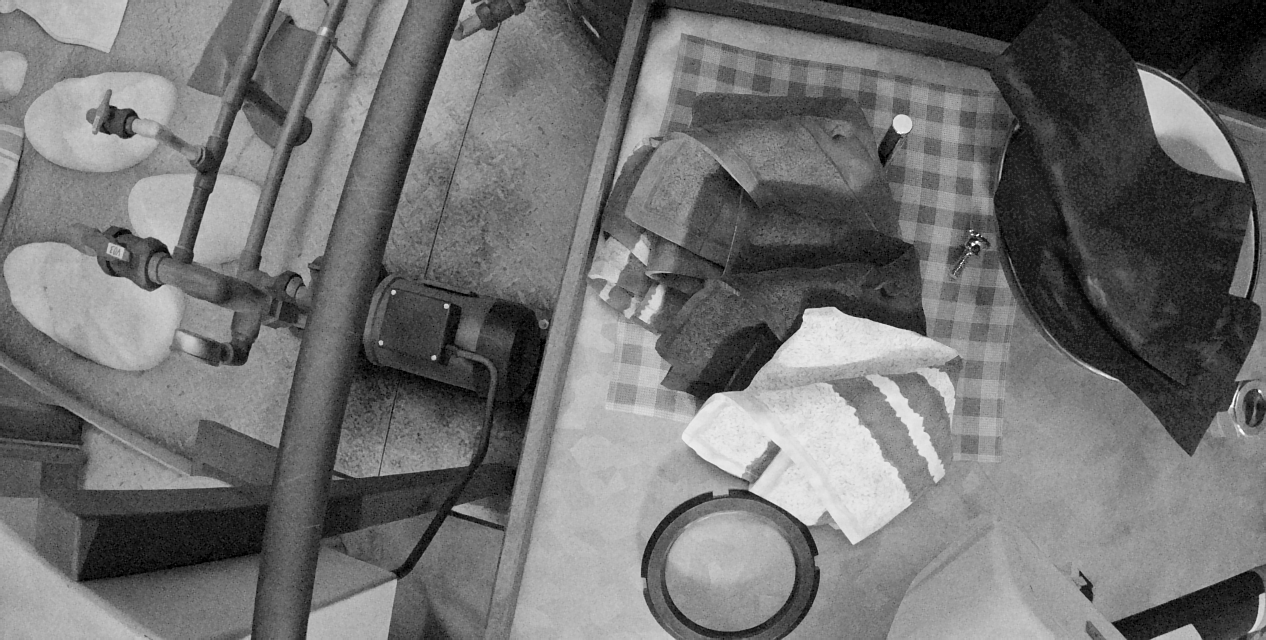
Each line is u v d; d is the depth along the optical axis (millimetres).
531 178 1358
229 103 1161
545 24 1442
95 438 1259
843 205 429
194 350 755
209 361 767
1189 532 410
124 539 318
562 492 451
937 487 438
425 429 1246
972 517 430
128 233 844
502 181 1360
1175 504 417
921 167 494
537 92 1403
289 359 1290
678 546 438
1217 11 699
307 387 313
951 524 430
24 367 1299
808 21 513
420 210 1354
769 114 458
